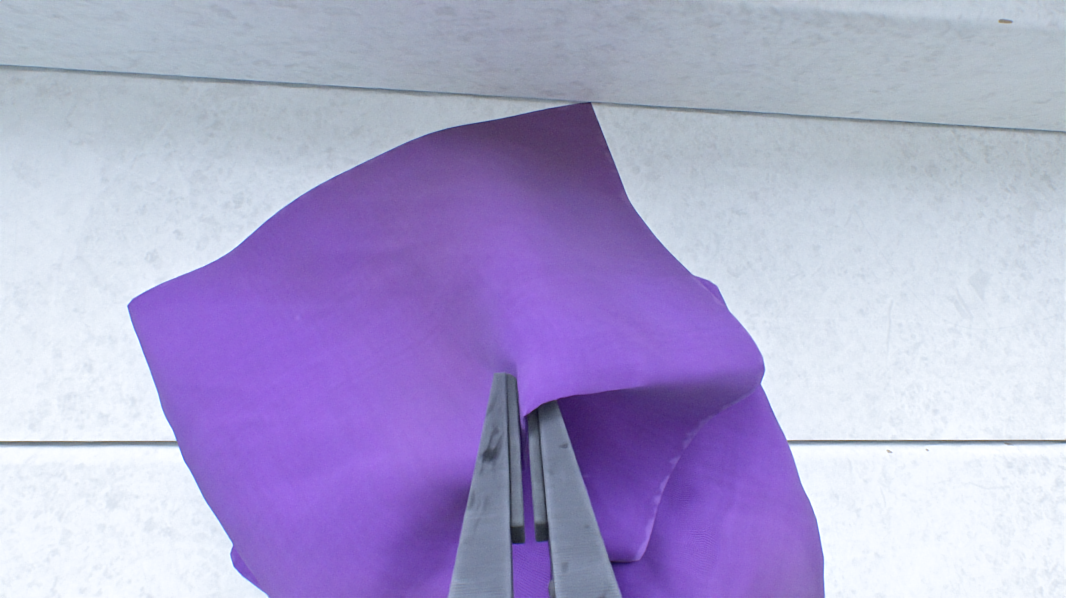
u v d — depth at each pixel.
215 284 0.130
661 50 0.131
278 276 0.132
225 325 0.123
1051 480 0.149
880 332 0.153
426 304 0.120
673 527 0.125
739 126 0.161
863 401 0.148
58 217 0.136
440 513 0.100
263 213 0.141
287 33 0.126
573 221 0.128
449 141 0.143
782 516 0.123
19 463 0.124
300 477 0.107
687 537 0.122
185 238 0.138
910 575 0.140
